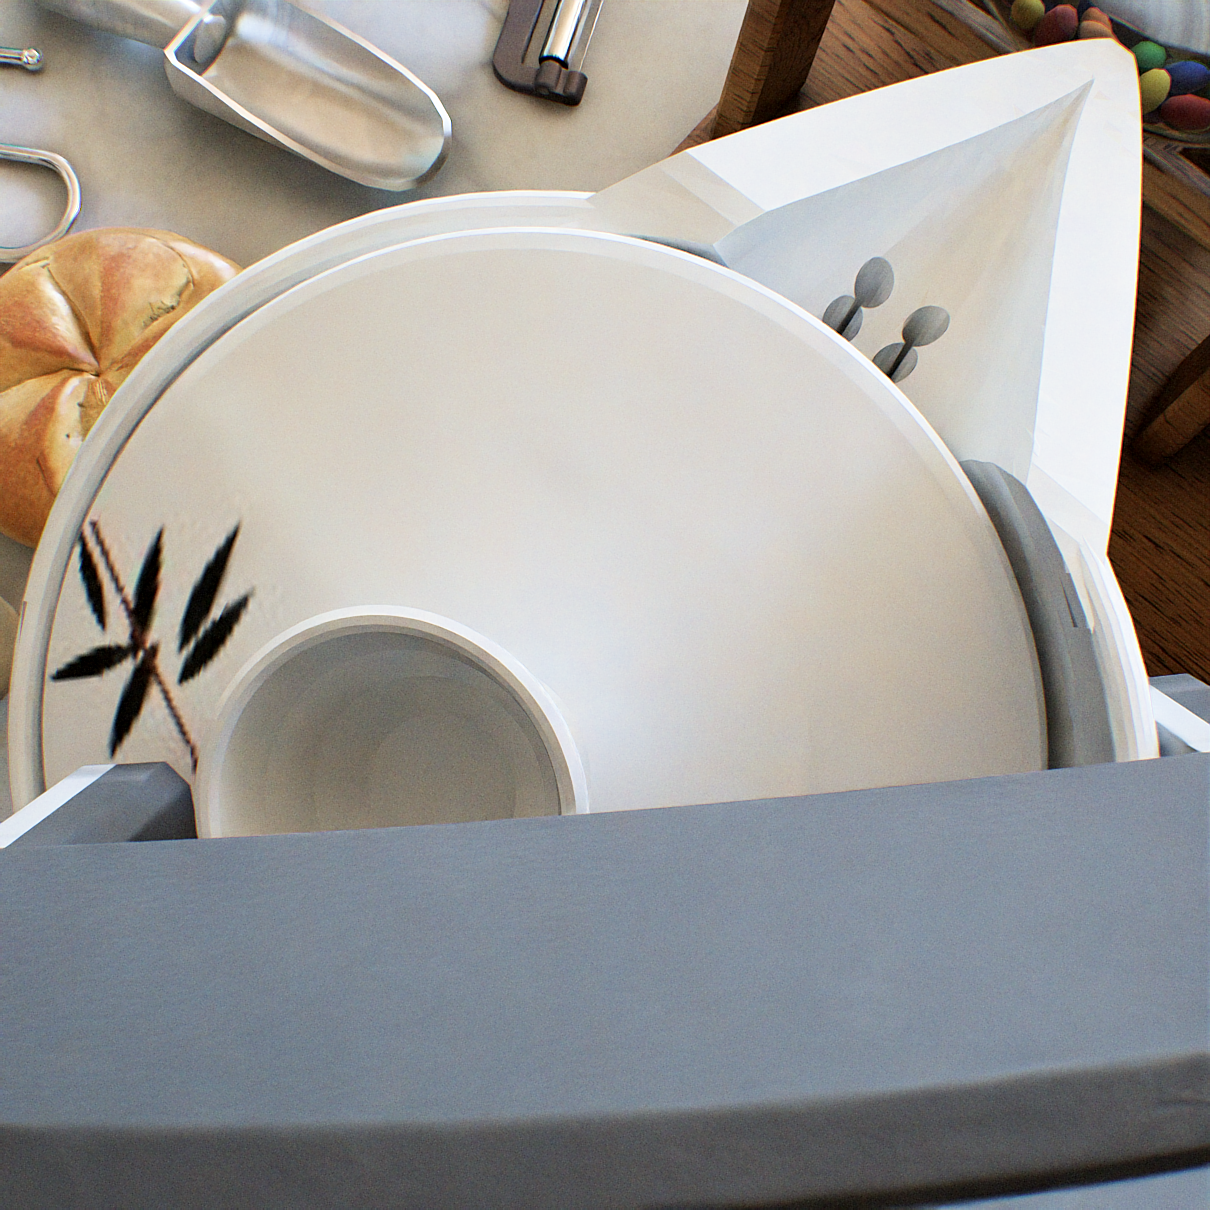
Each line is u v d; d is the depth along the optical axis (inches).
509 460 4.93
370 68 20.23
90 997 2.01
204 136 20.40
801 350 4.86
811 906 2.10
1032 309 4.94
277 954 2.10
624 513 4.84
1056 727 4.84
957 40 15.95
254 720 4.28
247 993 2.00
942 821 2.32
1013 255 5.12
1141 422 19.96
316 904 2.25
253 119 19.44
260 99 20.47
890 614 4.75
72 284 17.99
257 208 20.16
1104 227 5.02
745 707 4.76
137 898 2.31
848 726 4.74
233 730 4.23
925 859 2.20
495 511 4.91
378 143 20.28
